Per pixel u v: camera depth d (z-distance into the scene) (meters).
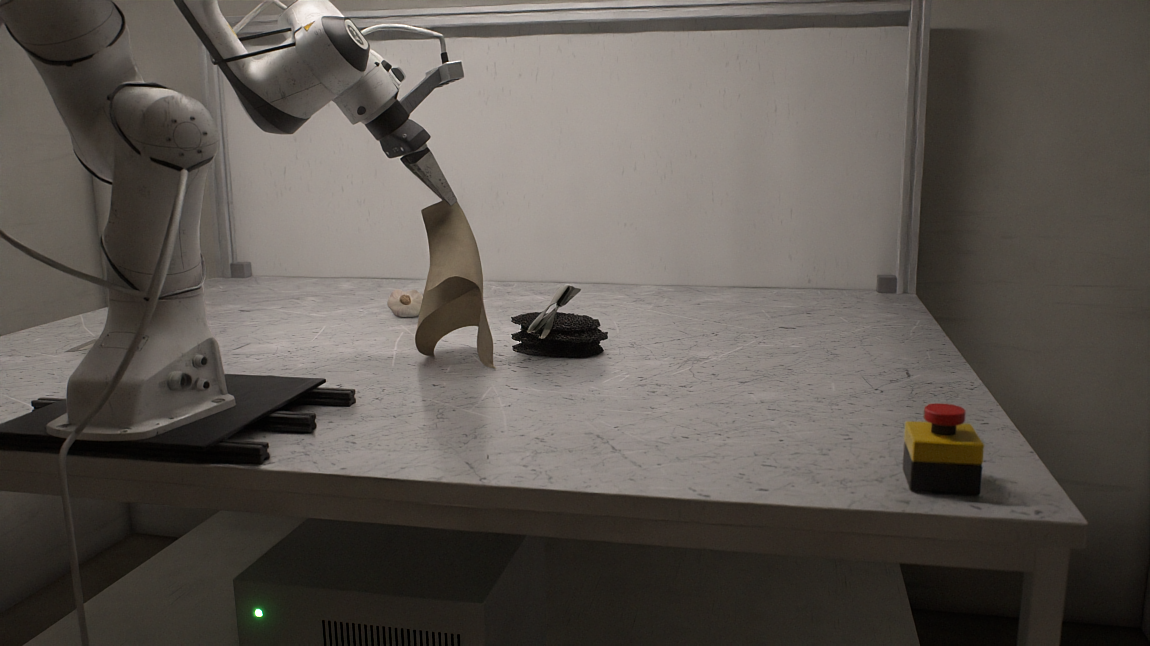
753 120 2.131
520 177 2.263
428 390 1.360
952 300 2.230
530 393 1.340
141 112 1.046
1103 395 2.197
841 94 2.081
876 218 2.117
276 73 1.241
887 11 1.988
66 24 1.024
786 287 2.188
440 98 2.264
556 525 1.002
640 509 0.969
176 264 1.145
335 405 1.284
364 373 1.458
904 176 2.046
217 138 1.104
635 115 2.179
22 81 2.421
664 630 1.853
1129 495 2.227
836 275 2.161
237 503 1.077
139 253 1.121
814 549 0.950
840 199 2.126
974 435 0.969
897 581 2.038
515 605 1.589
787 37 2.081
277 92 1.245
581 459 1.072
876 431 1.158
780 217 2.162
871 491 0.968
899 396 1.305
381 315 1.910
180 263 1.149
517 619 1.604
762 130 2.133
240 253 2.448
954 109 2.147
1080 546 0.887
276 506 1.067
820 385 1.365
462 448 1.112
